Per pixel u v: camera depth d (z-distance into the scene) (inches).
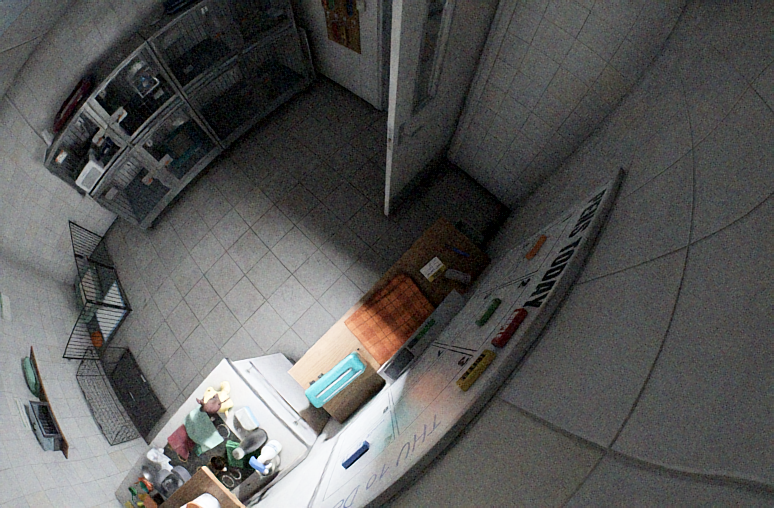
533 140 62.99
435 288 47.71
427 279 48.10
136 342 77.29
